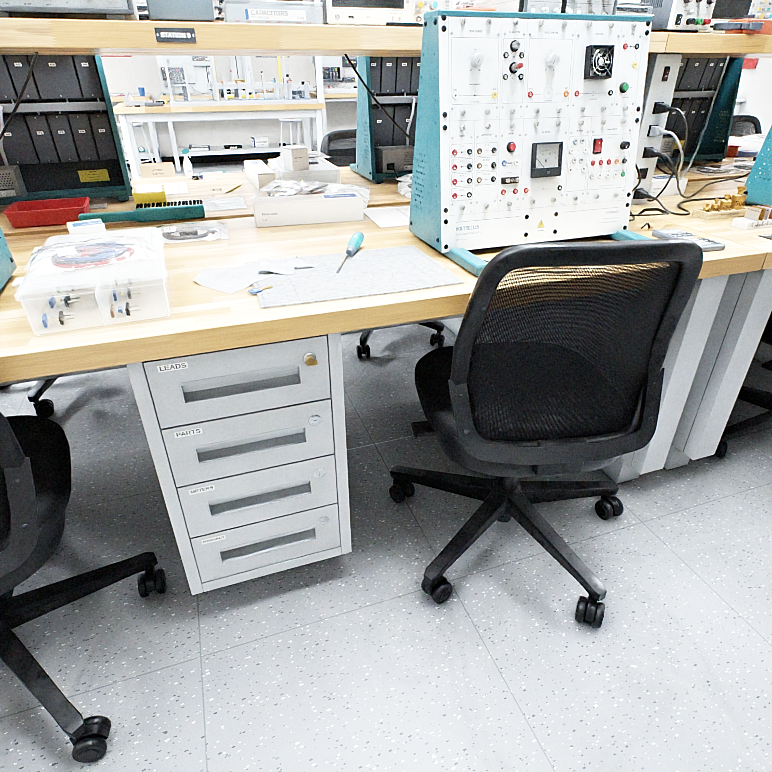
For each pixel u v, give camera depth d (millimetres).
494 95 1108
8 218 1418
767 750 1021
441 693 1116
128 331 871
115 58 6627
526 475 1122
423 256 1202
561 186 1226
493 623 1257
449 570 1390
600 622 1215
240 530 1164
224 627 1250
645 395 1089
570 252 826
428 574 1255
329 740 1038
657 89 1502
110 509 1586
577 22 1110
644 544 1464
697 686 1128
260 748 1027
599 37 1137
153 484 1681
